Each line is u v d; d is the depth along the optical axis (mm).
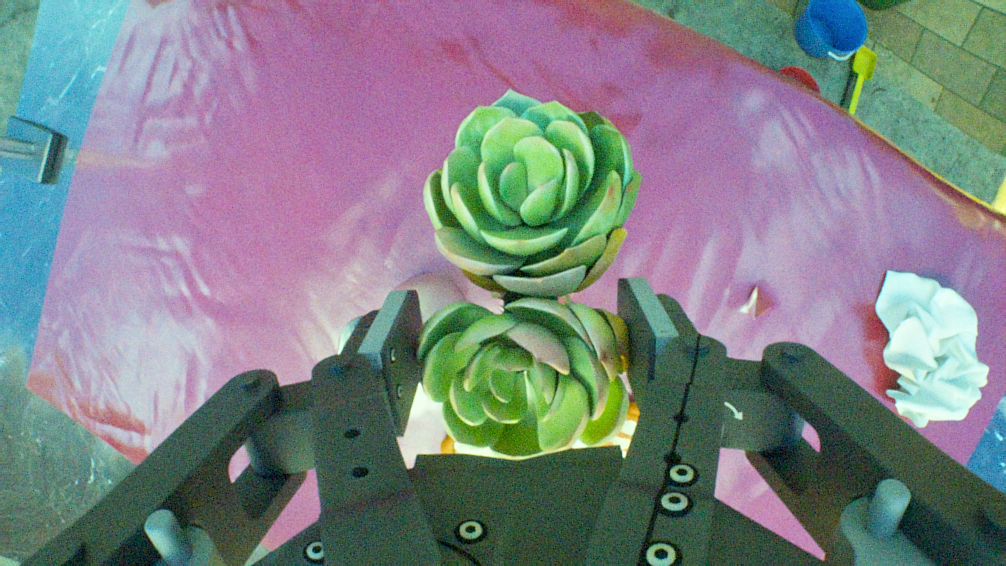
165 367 462
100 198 447
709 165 410
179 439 78
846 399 78
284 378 453
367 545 50
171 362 461
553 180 127
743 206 412
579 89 409
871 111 1064
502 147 139
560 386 129
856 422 72
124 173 442
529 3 397
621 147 128
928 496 55
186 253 446
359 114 422
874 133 397
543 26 401
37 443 491
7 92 1194
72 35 430
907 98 1051
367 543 50
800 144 400
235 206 438
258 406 90
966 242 393
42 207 455
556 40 403
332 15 413
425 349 136
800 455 93
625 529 51
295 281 442
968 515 51
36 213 456
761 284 417
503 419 131
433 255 432
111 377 470
